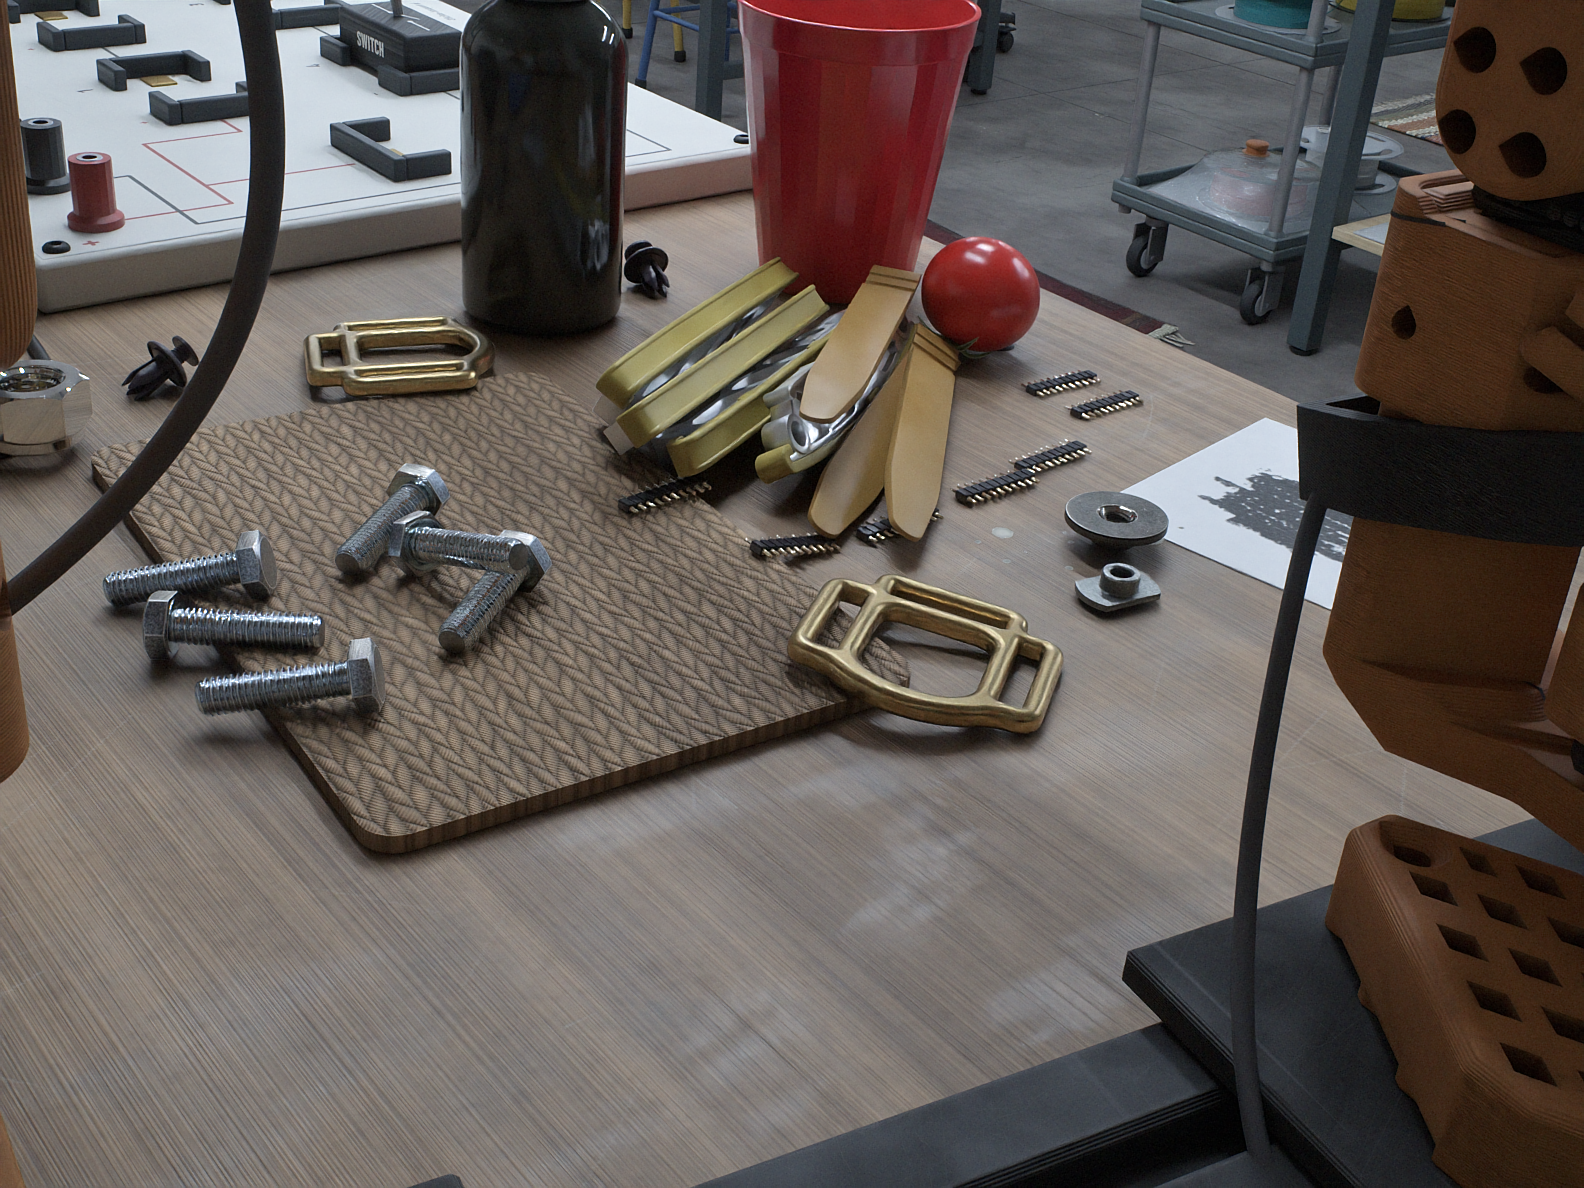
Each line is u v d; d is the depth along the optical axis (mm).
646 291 602
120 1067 298
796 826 365
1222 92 4487
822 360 500
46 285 552
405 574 430
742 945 333
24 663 395
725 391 519
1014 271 558
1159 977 263
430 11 845
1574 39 214
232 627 396
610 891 344
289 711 379
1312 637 442
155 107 678
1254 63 4765
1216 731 404
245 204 605
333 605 416
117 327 552
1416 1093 242
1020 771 386
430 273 608
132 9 812
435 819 351
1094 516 470
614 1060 306
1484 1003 240
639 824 362
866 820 368
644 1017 316
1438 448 246
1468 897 255
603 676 398
